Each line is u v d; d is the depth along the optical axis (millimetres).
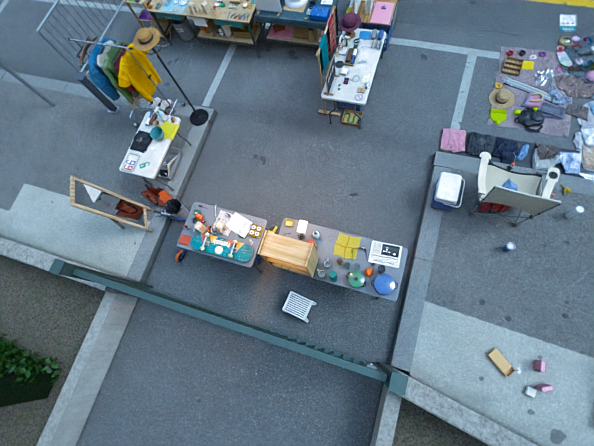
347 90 4676
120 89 4703
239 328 3125
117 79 4693
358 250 3954
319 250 4021
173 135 4847
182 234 4322
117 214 4569
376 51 4806
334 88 4717
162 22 6434
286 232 4150
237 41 5841
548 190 3951
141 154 4819
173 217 4683
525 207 3863
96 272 3889
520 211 4300
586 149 4654
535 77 5105
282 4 5314
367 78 4688
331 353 3634
